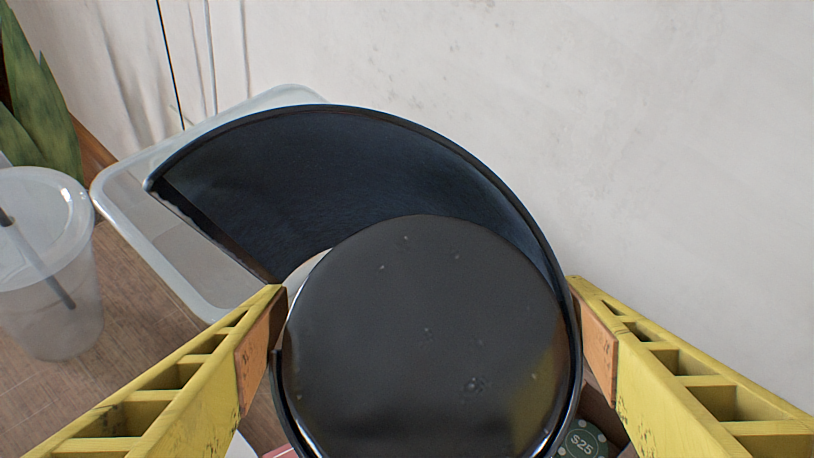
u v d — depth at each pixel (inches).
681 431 3.62
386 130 6.19
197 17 32.47
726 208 17.16
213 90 32.23
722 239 17.71
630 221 19.63
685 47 15.77
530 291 5.70
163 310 21.02
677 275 19.41
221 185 6.91
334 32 25.23
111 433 3.86
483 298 5.68
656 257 19.62
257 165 6.95
